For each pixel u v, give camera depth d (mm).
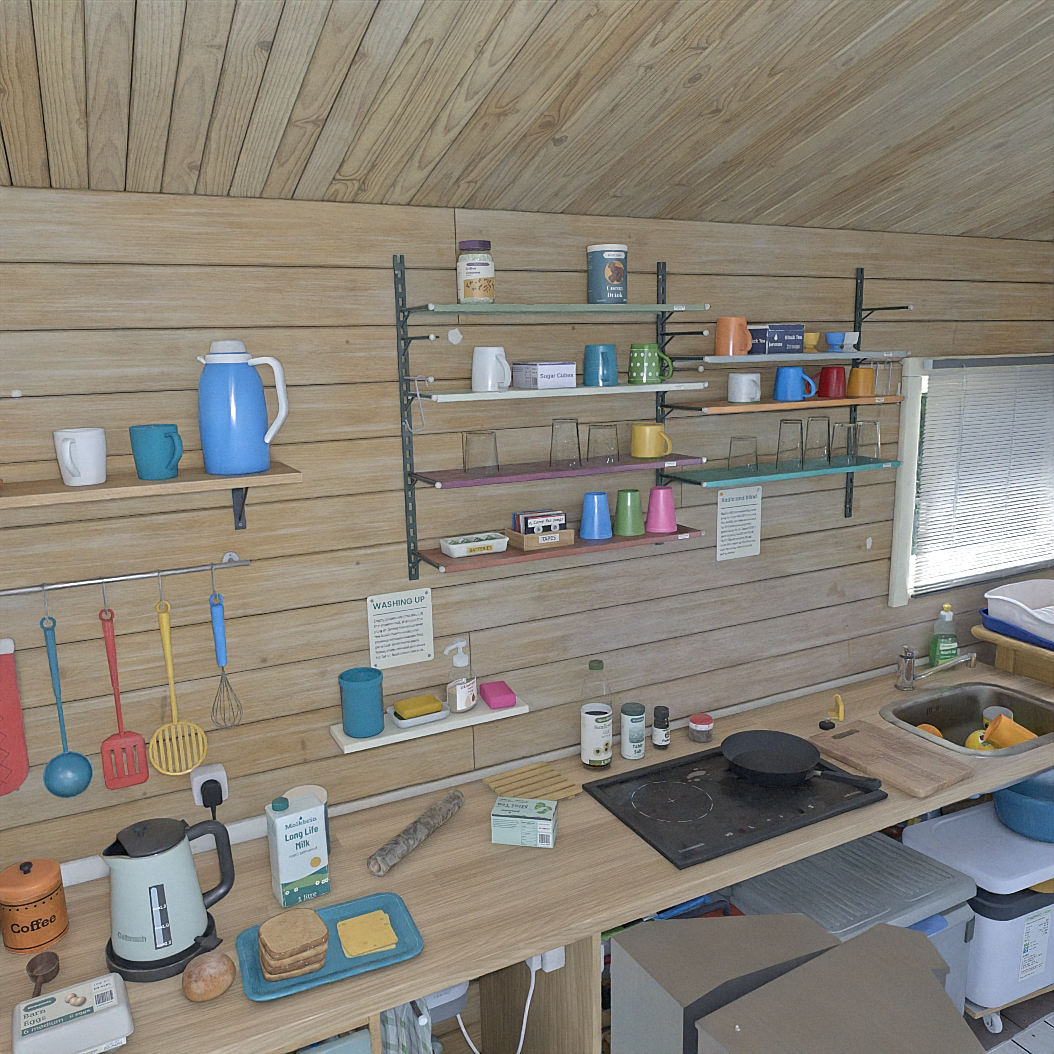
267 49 1240
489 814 1964
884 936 933
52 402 1587
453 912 1624
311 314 1768
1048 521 2918
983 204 2327
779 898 2104
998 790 2378
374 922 1585
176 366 1671
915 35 1446
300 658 1879
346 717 1864
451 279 1888
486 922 1594
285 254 1726
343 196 1741
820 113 1678
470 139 1585
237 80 1303
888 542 2644
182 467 1707
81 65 1213
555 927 1576
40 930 1529
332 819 1957
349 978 1458
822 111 1672
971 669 2753
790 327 2188
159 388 1664
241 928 1590
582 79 1439
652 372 2020
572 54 1364
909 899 2058
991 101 1727
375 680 1852
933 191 2178
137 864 1443
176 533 1722
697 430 2252
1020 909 2190
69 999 1314
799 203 2133
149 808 1788
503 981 2078
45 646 1656
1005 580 2935
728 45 1400
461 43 1294
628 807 1973
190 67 1255
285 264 1731
